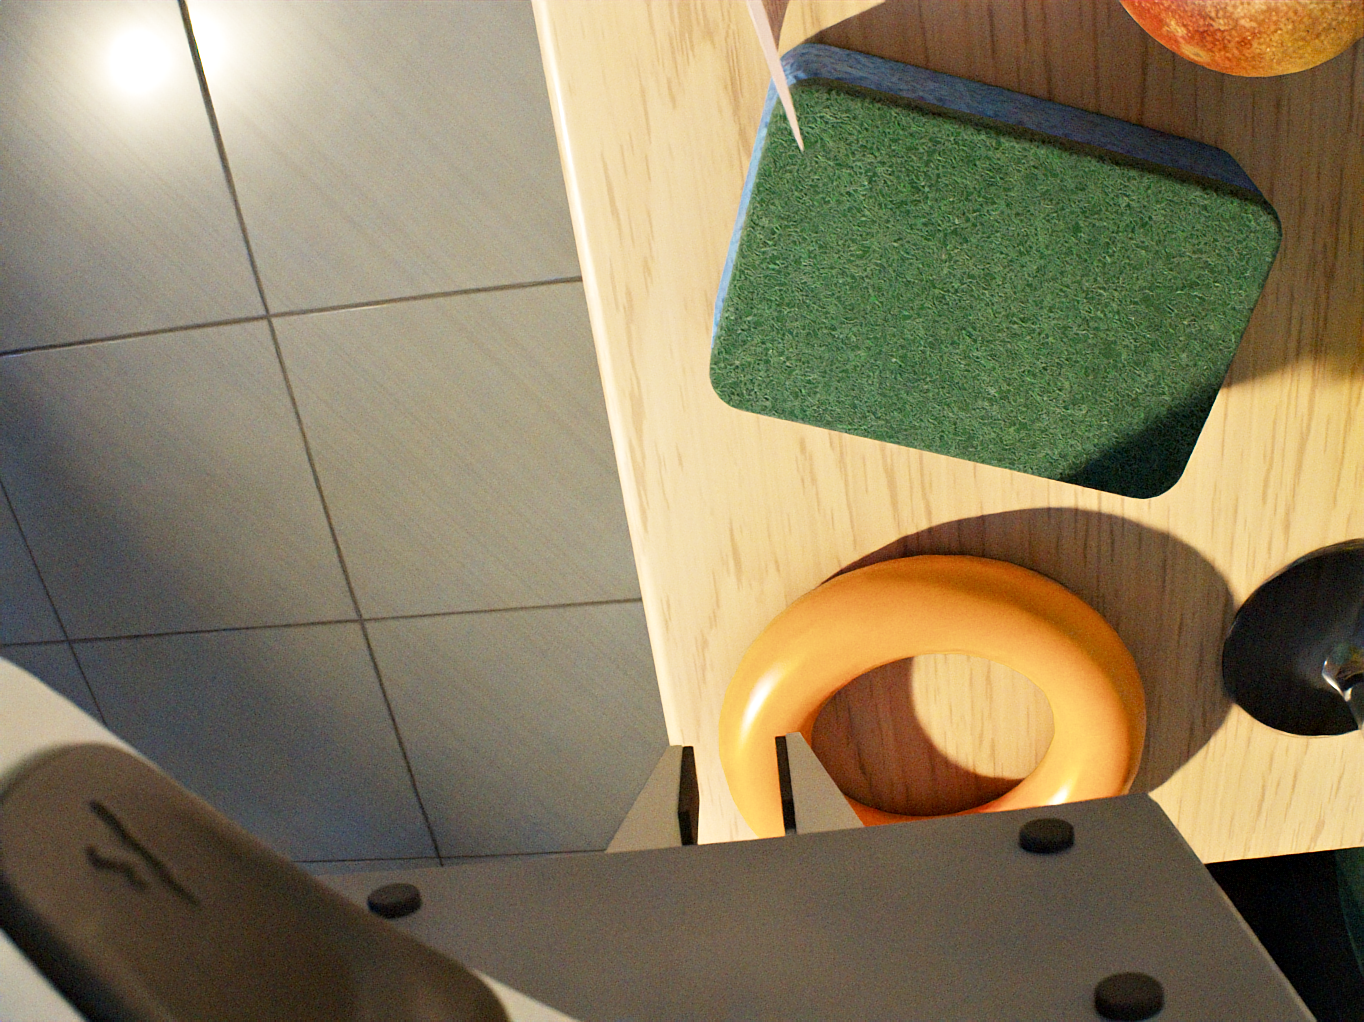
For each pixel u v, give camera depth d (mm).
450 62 1037
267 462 1233
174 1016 62
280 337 1167
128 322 1167
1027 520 324
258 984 70
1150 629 338
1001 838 160
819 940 142
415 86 1048
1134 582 332
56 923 61
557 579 1279
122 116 1070
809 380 273
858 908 148
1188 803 368
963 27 266
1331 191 278
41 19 1030
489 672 1341
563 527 1249
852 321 266
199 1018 64
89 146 1085
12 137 1083
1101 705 324
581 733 1374
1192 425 273
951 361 269
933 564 319
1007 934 138
